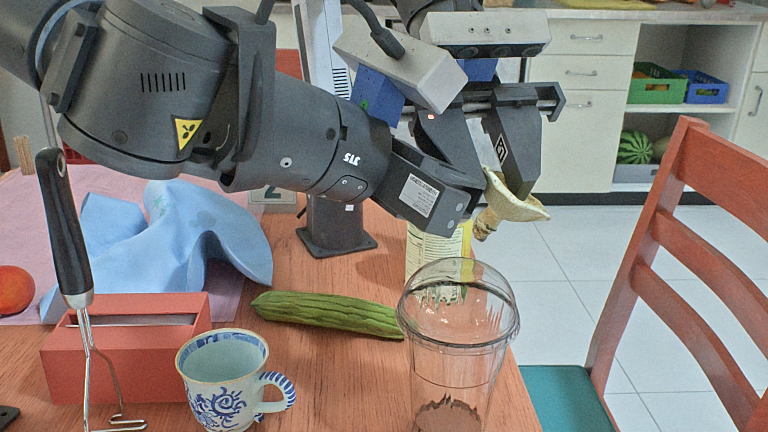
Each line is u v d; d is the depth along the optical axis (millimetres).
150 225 796
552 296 2199
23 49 275
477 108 496
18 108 3084
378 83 350
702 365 844
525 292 2218
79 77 271
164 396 583
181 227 802
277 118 305
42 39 278
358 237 858
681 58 3160
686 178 932
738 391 747
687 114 3106
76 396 577
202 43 266
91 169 1104
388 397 599
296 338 680
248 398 530
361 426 564
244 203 993
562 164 2752
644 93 2715
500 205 451
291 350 661
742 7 2646
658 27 3089
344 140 336
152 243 751
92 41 266
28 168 1076
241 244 848
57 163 413
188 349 552
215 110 320
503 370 639
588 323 2055
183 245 815
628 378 1811
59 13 278
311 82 791
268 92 291
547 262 2418
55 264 440
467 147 462
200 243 723
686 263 908
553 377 1091
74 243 436
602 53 2560
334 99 338
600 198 2904
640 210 2881
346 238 845
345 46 376
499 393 608
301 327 698
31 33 272
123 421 558
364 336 686
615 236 2634
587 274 2342
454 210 331
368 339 681
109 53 262
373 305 678
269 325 700
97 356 560
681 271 2379
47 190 413
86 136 272
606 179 2793
